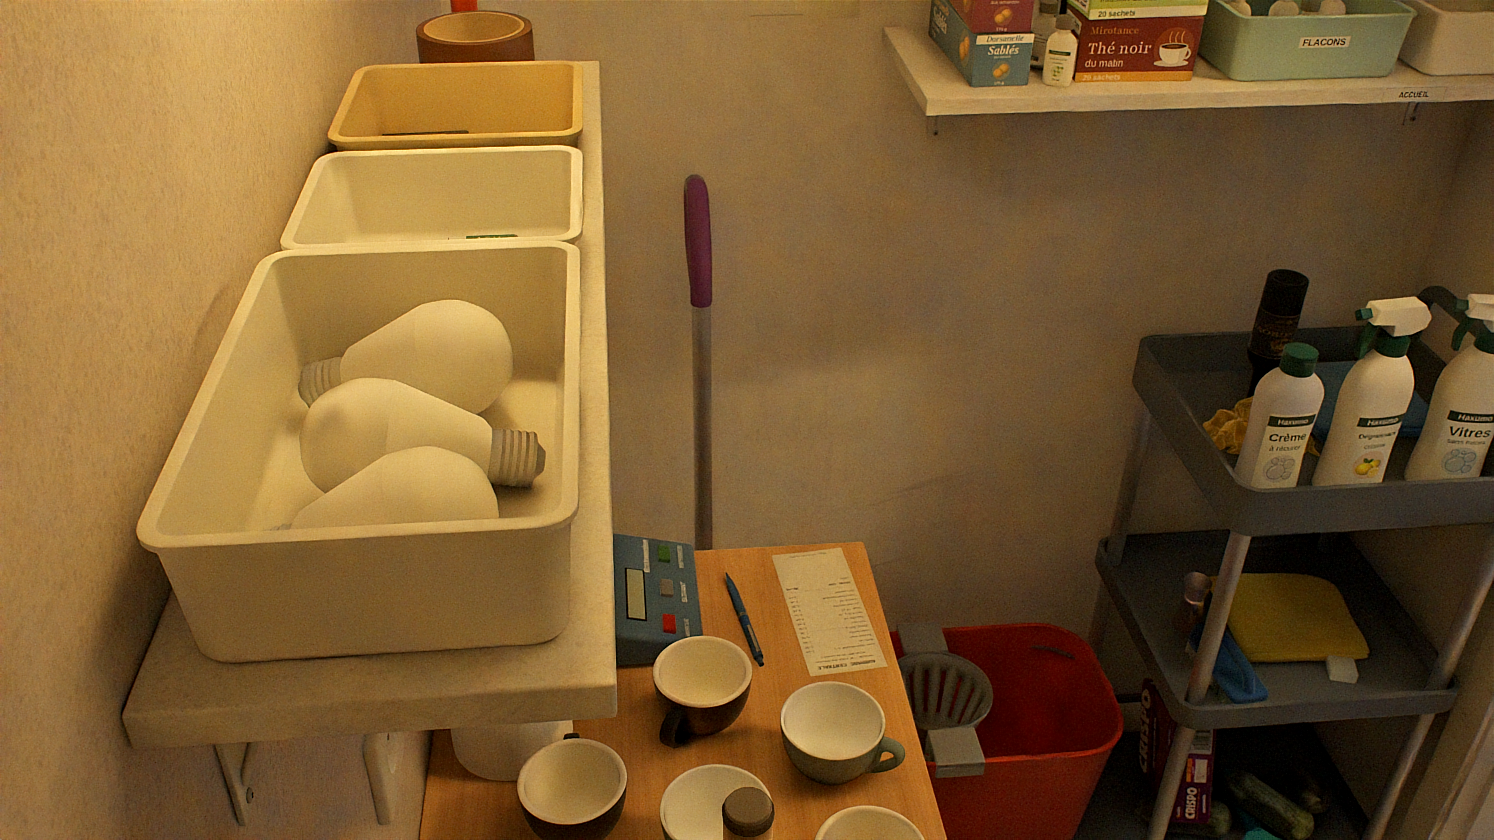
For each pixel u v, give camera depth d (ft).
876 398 6.356
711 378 5.635
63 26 1.567
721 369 6.176
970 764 6.041
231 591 1.613
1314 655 6.150
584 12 5.187
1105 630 7.041
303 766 2.507
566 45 5.253
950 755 6.073
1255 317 6.311
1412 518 5.263
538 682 1.679
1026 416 6.505
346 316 2.252
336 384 2.113
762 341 6.113
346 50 3.240
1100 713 6.538
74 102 1.588
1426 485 5.172
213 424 1.816
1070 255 6.019
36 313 1.458
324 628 1.666
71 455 1.532
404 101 3.125
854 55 5.393
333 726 1.671
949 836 6.459
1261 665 6.158
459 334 2.053
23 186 1.441
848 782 3.882
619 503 6.556
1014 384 6.390
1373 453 5.260
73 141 1.580
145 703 1.643
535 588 1.660
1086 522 6.931
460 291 2.249
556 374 2.290
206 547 1.550
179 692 1.659
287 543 1.558
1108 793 7.004
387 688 1.668
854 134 5.586
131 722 1.633
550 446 2.106
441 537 1.576
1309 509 5.182
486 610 1.675
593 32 5.235
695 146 5.545
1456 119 5.828
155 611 1.775
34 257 1.460
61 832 1.459
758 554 4.764
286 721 1.659
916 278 6.007
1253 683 5.830
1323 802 6.576
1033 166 5.752
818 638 4.395
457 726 1.693
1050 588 7.171
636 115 5.444
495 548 1.612
